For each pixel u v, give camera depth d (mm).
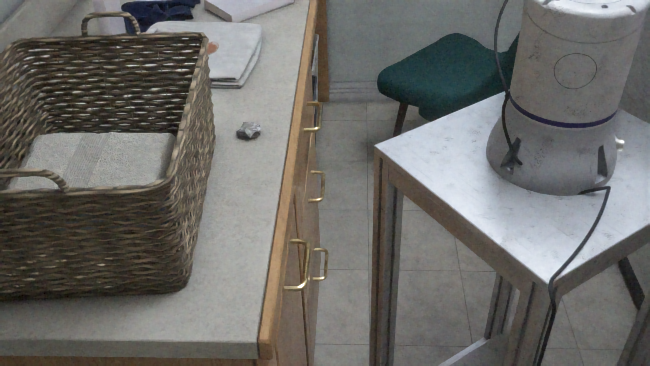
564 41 848
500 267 914
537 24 868
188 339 823
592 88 879
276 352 978
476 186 996
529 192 981
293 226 1203
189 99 905
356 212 2375
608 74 869
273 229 982
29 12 1443
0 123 1000
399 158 1058
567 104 899
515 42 1796
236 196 1045
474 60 2252
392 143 1092
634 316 1964
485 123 1131
